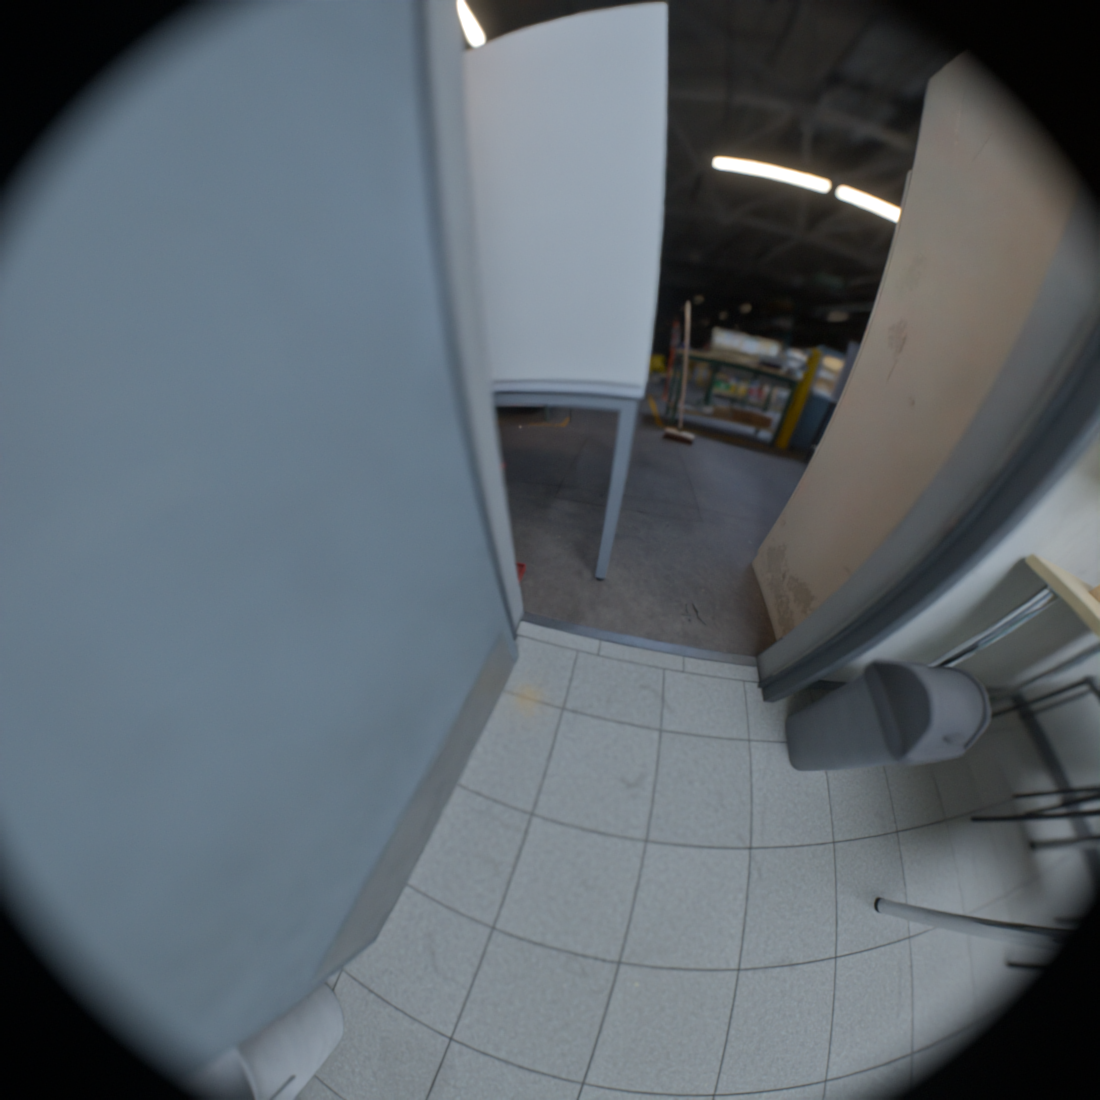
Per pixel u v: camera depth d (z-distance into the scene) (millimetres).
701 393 5324
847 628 373
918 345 208
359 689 217
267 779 112
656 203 238
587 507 1419
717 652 756
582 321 441
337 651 189
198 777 64
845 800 322
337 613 186
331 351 125
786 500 1505
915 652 344
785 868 260
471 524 371
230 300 56
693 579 1007
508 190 267
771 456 2188
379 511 213
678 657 762
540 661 782
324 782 167
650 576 1031
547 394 593
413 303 166
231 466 91
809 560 660
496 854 386
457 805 469
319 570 165
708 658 745
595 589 993
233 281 52
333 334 120
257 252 54
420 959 178
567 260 357
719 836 367
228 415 81
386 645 250
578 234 315
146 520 53
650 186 218
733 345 4313
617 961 190
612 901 296
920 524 231
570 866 365
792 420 2145
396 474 221
